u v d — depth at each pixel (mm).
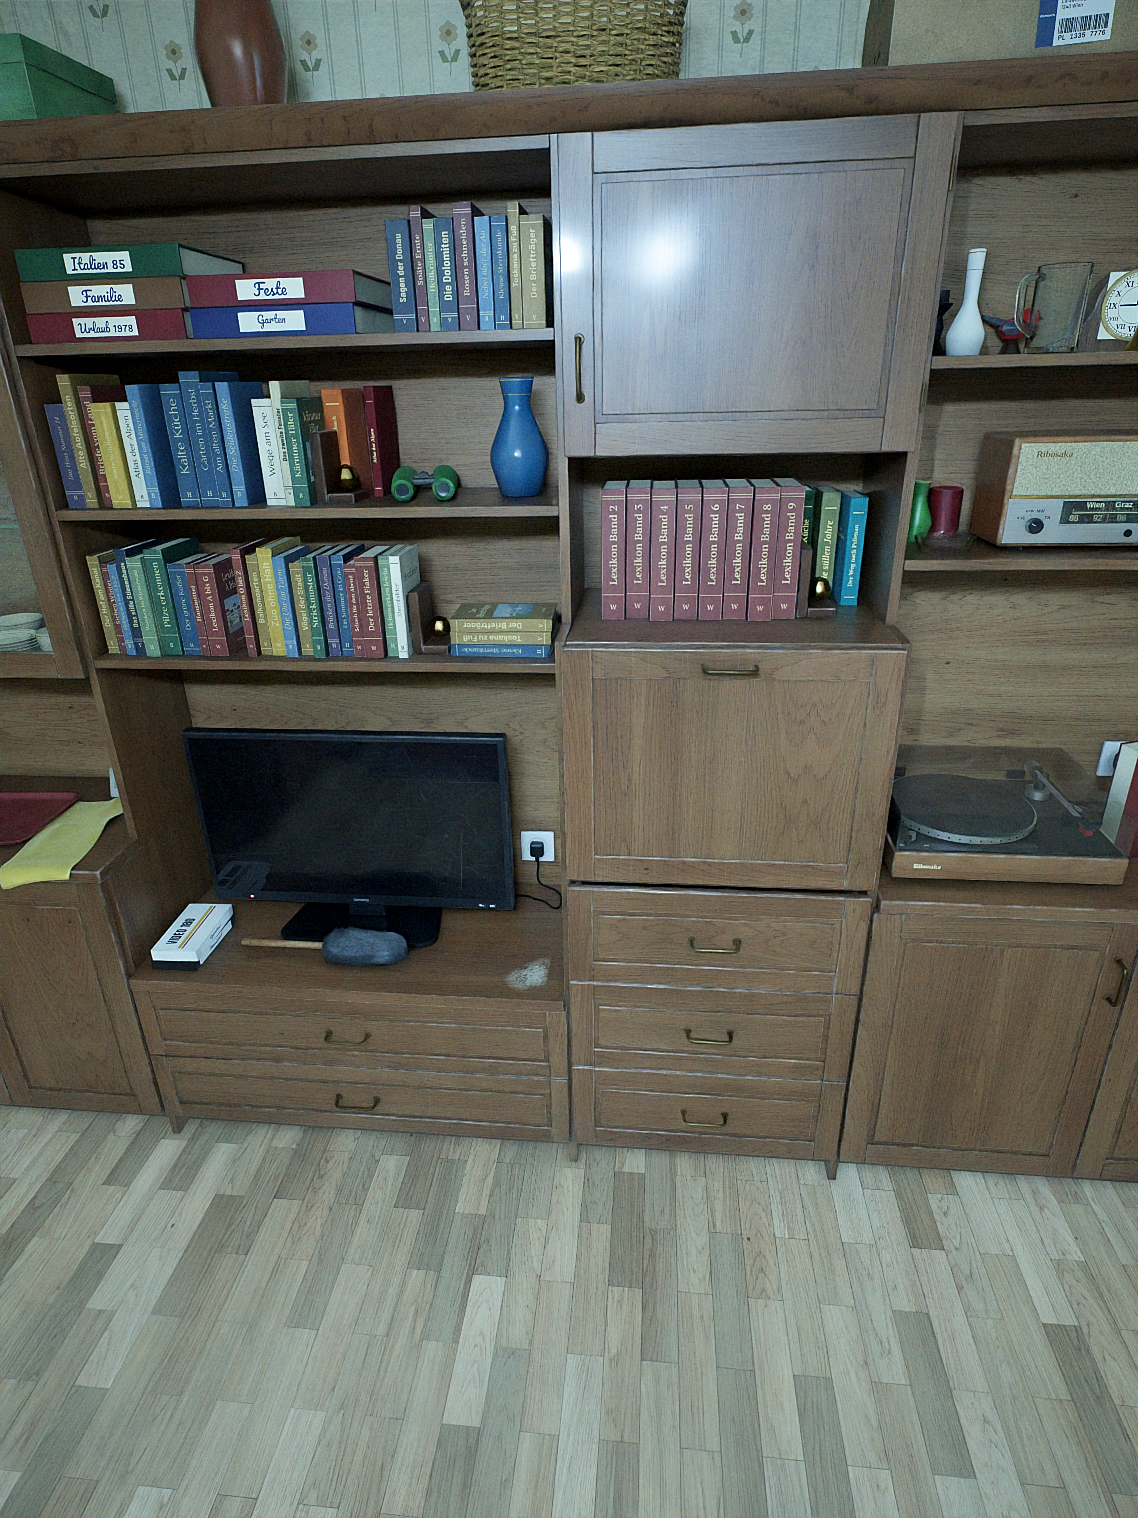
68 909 1870
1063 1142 1840
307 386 1682
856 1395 1562
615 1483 1446
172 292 1498
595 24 1300
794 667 1483
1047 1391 1560
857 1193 1947
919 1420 1523
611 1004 1824
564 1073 1908
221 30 1384
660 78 1338
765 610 1618
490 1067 1924
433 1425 1533
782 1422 1524
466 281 1448
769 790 1586
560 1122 1968
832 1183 1972
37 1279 1803
